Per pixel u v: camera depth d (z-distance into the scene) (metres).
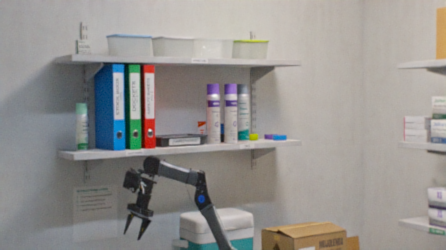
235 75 3.400
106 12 3.022
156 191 3.174
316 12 3.674
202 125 3.215
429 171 3.479
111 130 2.822
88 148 2.977
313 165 3.687
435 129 2.972
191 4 3.255
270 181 3.533
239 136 3.249
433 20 3.437
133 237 3.116
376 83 3.782
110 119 2.828
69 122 2.941
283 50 3.560
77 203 2.968
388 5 3.695
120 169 3.073
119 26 3.057
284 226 3.342
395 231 3.690
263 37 3.488
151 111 2.891
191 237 2.995
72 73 2.944
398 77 3.642
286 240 3.133
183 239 3.076
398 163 3.656
